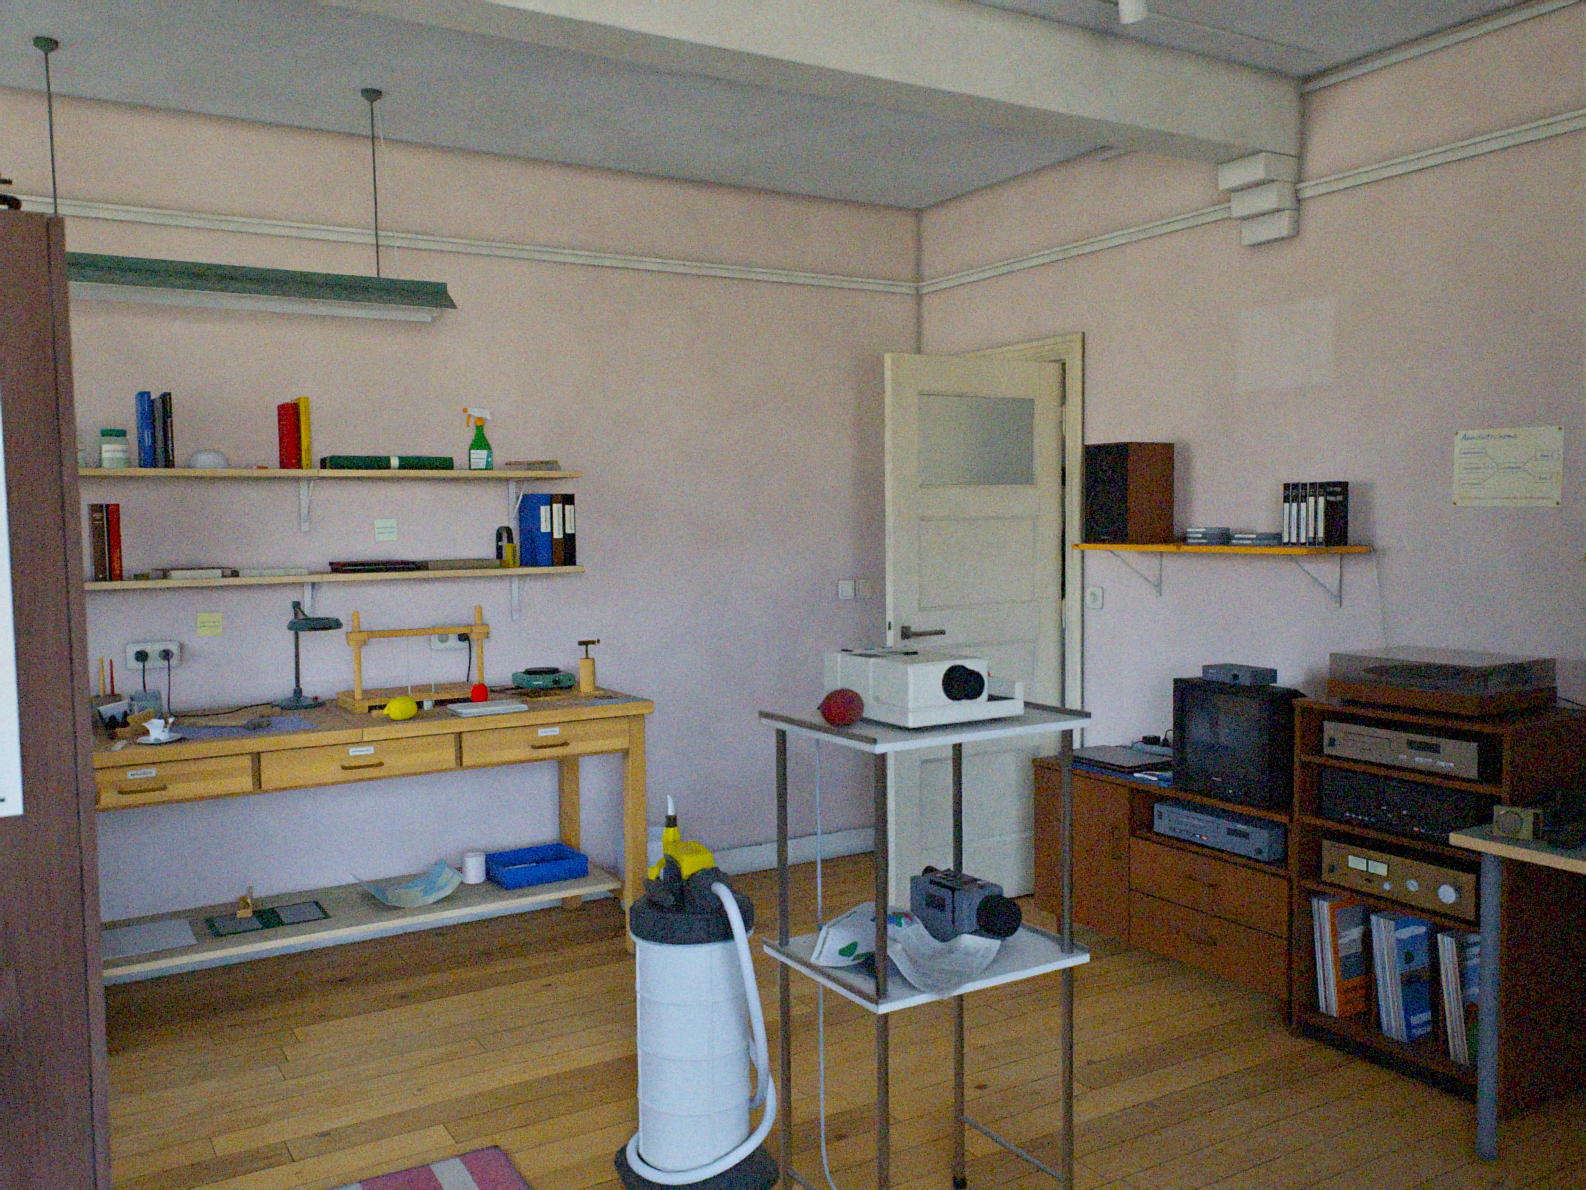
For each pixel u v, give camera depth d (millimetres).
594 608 5058
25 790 1659
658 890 2883
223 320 4335
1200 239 4433
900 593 4677
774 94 4126
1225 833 3909
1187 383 4509
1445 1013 3400
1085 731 5011
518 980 4234
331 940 4600
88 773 1695
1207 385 4436
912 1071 3507
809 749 5597
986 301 5385
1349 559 4006
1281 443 4195
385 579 4646
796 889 5207
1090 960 4349
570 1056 3635
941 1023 3832
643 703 4393
